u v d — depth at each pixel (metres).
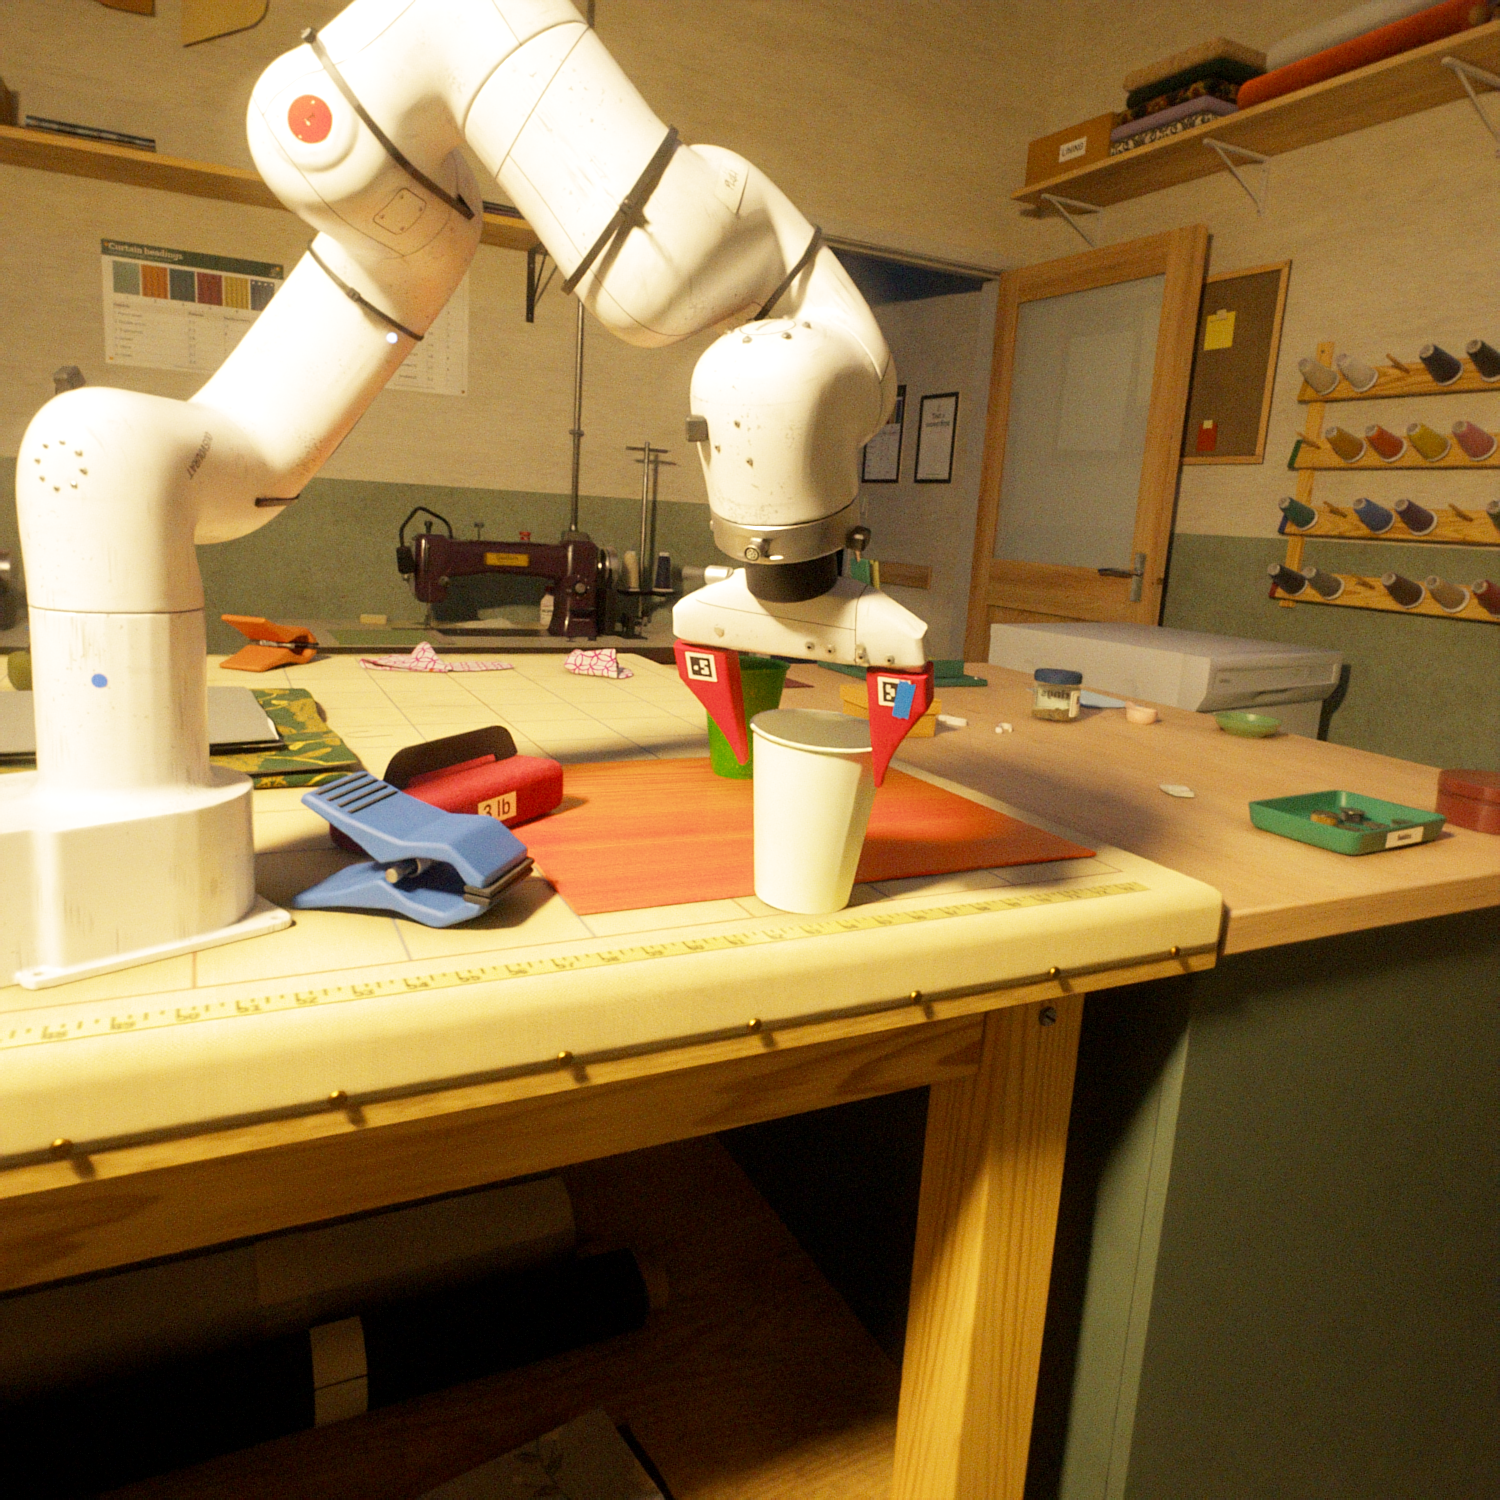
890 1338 1.192
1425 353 2.581
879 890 0.721
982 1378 0.843
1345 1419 1.027
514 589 3.319
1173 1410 0.898
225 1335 0.991
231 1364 0.931
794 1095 0.733
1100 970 0.730
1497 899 0.939
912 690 0.584
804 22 3.396
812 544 0.535
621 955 0.589
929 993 0.661
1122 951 0.730
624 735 1.159
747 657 1.026
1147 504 3.332
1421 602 2.693
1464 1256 1.072
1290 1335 0.957
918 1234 0.885
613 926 0.630
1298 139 2.933
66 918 0.514
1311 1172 0.924
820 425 0.503
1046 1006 0.798
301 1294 1.023
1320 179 2.945
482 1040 0.533
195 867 0.557
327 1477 0.918
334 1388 0.943
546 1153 0.656
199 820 0.555
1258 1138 0.880
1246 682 2.505
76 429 0.512
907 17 3.550
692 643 0.633
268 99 0.485
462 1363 0.992
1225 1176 0.870
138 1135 0.471
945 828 0.866
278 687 1.309
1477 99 2.460
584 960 0.579
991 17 3.689
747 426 0.502
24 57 2.556
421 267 0.597
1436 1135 1.005
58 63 2.587
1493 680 2.582
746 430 0.503
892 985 0.645
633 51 3.180
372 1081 0.512
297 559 3.028
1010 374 3.867
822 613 0.575
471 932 0.608
